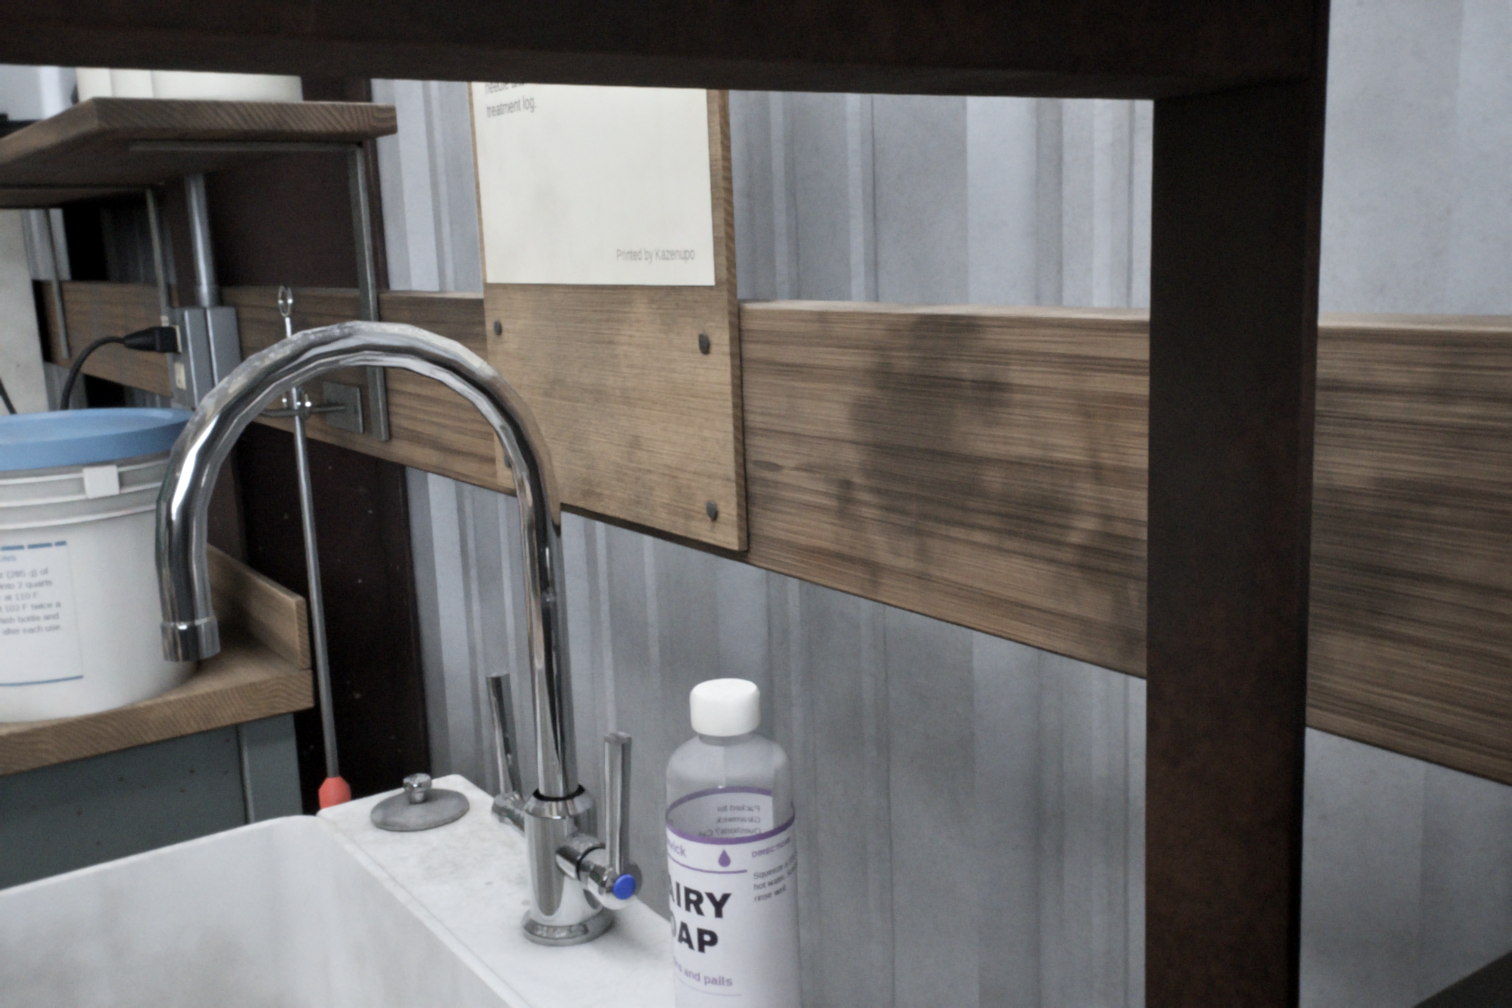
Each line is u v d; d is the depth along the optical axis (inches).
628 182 31.40
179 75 40.43
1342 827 28.38
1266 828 12.47
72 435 48.43
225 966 39.51
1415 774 26.94
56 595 48.96
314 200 66.59
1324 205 26.85
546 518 31.12
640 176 30.96
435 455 43.65
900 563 26.02
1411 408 17.58
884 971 41.99
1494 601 17.07
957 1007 39.11
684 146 29.38
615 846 30.35
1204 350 12.30
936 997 39.81
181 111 38.79
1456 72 24.55
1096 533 22.03
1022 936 37.90
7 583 48.49
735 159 43.82
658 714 50.98
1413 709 18.11
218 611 63.41
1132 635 21.72
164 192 87.25
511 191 36.16
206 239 59.45
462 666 67.22
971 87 10.41
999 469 23.58
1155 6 10.03
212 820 54.60
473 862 36.82
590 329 33.81
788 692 43.76
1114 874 33.87
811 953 45.04
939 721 38.05
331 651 69.79
